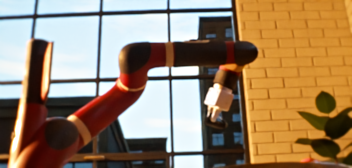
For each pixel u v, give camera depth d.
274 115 3.205
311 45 3.432
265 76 3.322
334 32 3.479
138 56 1.652
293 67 3.365
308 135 3.156
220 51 1.709
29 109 1.391
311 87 3.303
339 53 3.406
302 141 2.876
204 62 1.708
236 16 3.614
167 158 3.159
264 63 3.365
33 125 1.373
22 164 1.299
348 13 3.515
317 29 3.492
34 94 1.415
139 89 1.758
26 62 1.469
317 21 3.517
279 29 3.492
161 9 3.644
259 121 3.195
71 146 1.402
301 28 3.493
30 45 1.486
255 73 3.331
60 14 3.618
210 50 1.701
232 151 3.191
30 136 1.355
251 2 3.580
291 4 3.574
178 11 3.646
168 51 1.674
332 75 3.336
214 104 1.822
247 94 3.265
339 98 3.262
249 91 3.274
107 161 3.167
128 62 1.656
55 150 1.336
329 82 3.310
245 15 3.526
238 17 3.562
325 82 3.310
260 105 3.235
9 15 3.612
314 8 3.562
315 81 3.322
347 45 3.435
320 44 3.436
